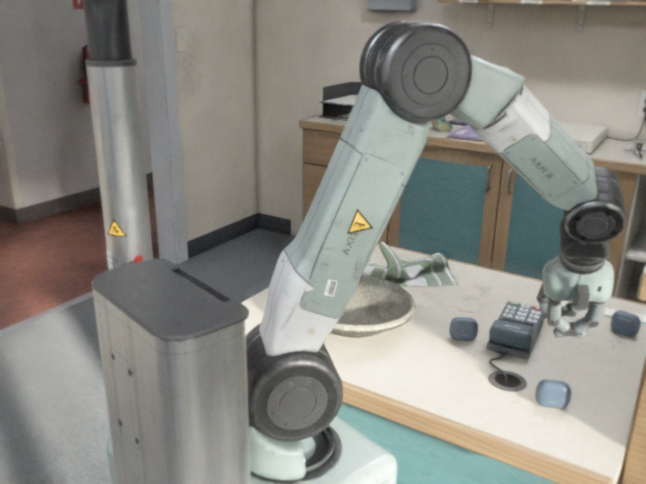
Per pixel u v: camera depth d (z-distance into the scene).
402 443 1.291
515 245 2.806
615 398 1.168
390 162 0.691
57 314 3.044
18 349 2.740
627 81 2.812
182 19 3.317
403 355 1.300
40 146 4.248
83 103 4.459
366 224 0.708
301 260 0.716
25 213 4.252
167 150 3.413
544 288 0.916
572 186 0.762
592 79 2.886
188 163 3.565
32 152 4.209
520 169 0.758
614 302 1.542
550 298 0.912
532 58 2.998
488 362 1.279
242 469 0.658
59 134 4.350
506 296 1.565
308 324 0.728
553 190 0.771
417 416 1.124
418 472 1.291
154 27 3.209
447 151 2.852
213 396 0.603
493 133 0.726
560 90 2.973
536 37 2.962
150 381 0.602
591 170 0.773
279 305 0.725
